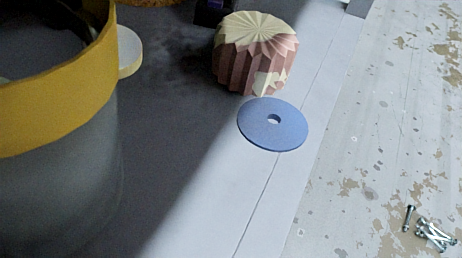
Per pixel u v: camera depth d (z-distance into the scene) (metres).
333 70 0.719
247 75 0.594
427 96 1.017
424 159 0.851
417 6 1.391
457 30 1.309
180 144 0.536
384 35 1.206
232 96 0.623
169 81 0.623
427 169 0.831
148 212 0.456
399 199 0.761
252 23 0.625
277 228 0.469
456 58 1.178
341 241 0.675
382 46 1.158
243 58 0.583
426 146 0.881
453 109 0.995
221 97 0.617
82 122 0.297
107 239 0.425
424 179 0.809
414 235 0.709
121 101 0.575
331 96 0.664
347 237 0.683
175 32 0.722
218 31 0.620
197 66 0.662
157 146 0.527
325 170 0.782
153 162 0.507
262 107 0.600
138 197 0.468
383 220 0.720
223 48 0.589
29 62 0.602
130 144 0.522
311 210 0.710
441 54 1.180
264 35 0.607
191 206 0.471
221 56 0.600
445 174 0.829
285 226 0.472
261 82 0.607
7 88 0.232
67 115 0.279
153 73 0.631
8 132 0.253
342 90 0.977
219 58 0.623
